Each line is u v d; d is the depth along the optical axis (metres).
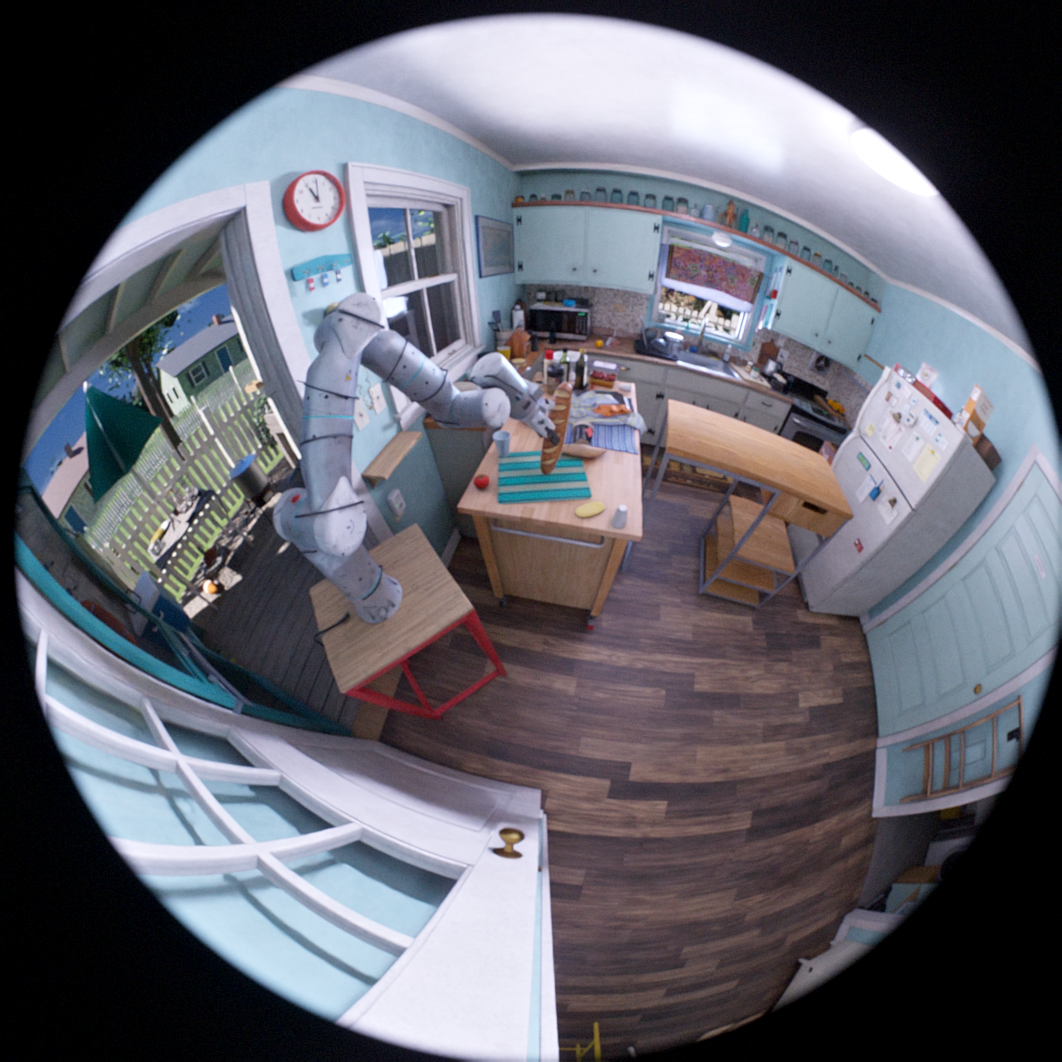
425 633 0.739
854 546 1.187
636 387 2.299
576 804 1.074
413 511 1.451
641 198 1.297
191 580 1.739
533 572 1.411
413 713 1.034
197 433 1.606
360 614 0.746
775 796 0.925
